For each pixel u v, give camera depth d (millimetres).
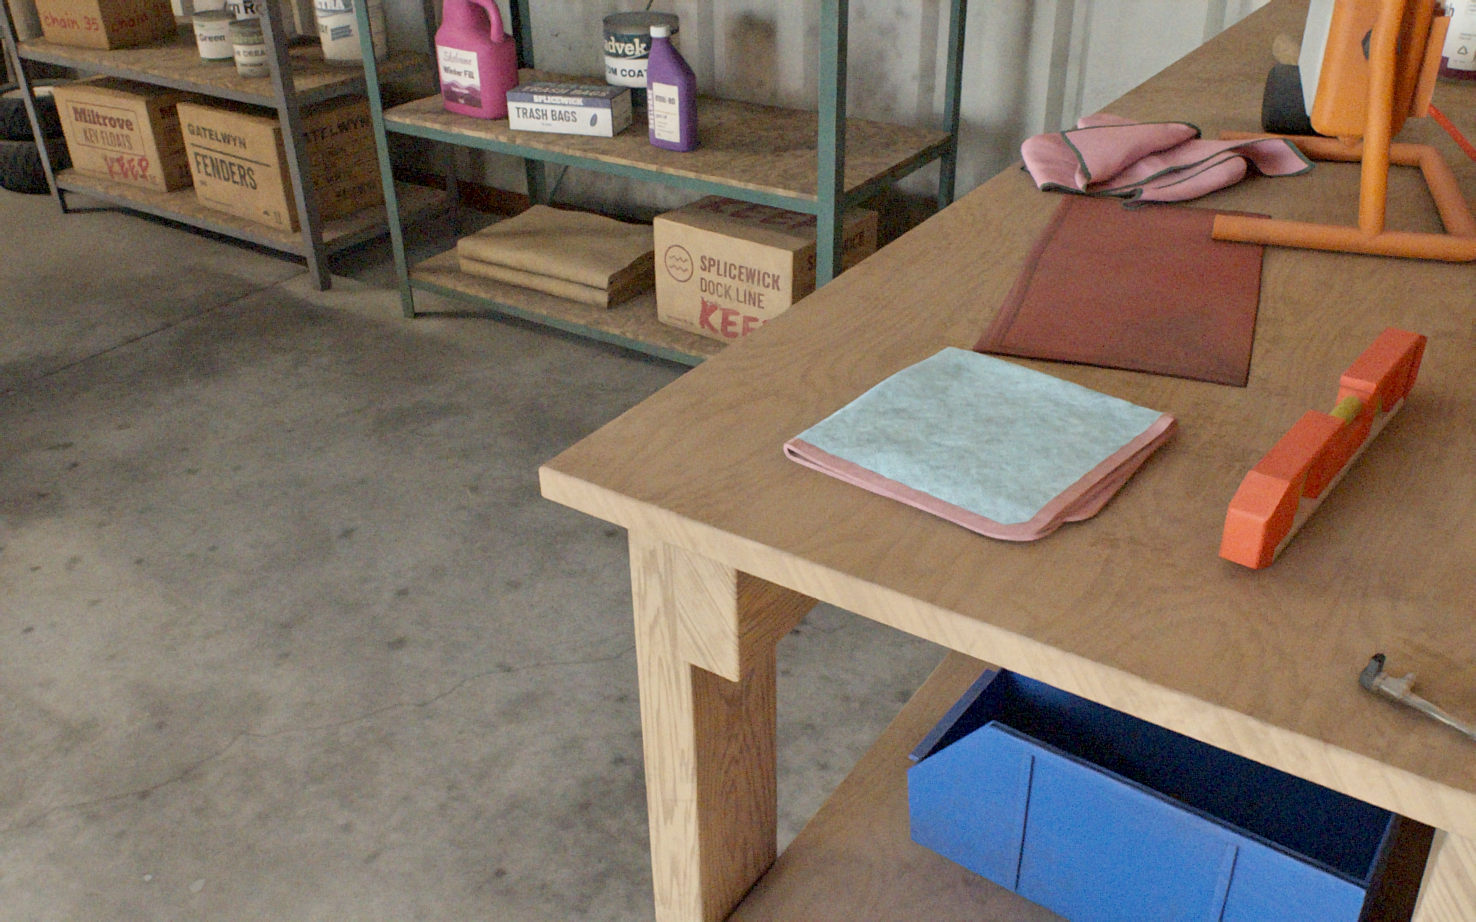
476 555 2209
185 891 1576
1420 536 571
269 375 2848
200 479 2454
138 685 1922
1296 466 544
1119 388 703
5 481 2461
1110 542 572
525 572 2162
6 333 3078
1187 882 735
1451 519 582
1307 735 461
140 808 1700
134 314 3165
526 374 2828
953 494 595
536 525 2289
